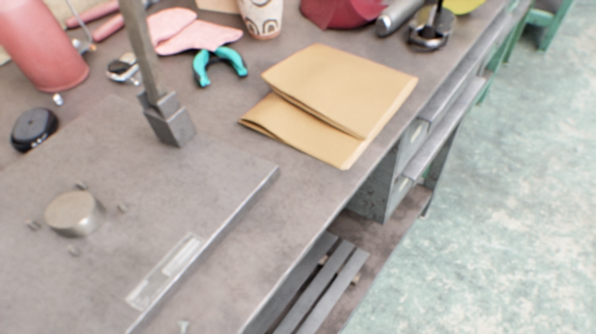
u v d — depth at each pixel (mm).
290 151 397
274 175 367
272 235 342
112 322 285
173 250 317
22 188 357
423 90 445
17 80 473
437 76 458
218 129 417
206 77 454
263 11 471
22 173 367
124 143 386
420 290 1250
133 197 348
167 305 309
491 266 1290
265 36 504
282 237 340
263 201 362
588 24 2057
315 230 343
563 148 1574
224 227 332
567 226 1369
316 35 511
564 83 1797
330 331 1004
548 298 1224
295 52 491
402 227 1170
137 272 307
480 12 532
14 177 365
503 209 1415
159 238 324
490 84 1631
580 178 1486
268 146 401
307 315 1028
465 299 1229
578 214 1396
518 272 1276
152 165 369
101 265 311
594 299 1218
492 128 1646
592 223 1373
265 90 451
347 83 429
